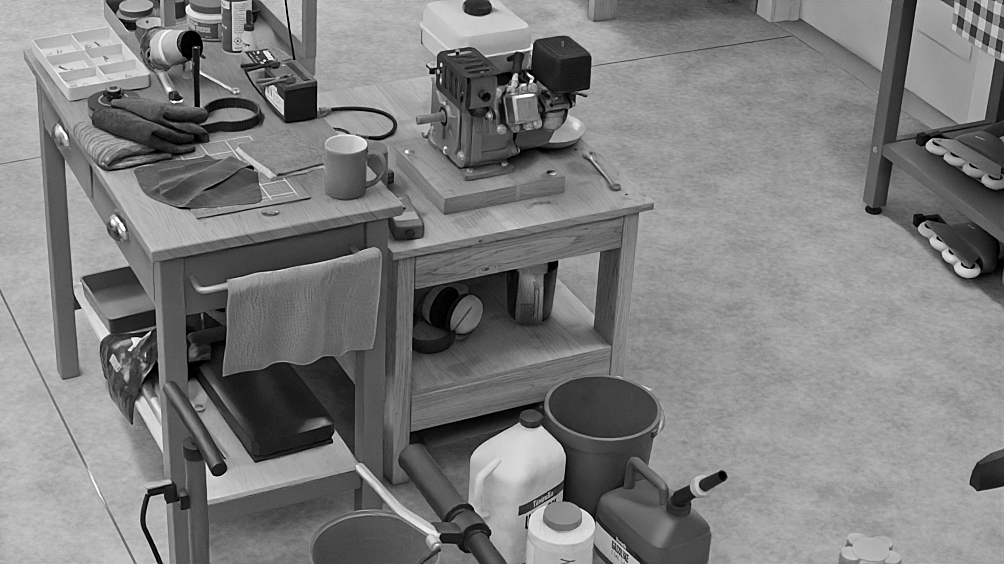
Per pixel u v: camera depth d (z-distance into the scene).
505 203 3.987
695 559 3.805
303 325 3.462
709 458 4.254
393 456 4.063
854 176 5.507
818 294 4.907
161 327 3.415
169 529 3.663
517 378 4.117
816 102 5.940
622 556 3.844
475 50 3.816
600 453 3.890
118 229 3.518
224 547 3.891
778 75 6.103
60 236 4.205
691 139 5.657
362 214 3.463
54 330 4.352
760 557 3.954
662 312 4.789
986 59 5.488
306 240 3.469
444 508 1.891
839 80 6.099
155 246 3.314
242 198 3.472
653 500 3.833
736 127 5.747
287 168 3.563
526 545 3.878
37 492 4.010
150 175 3.538
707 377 4.541
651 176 5.434
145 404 3.916
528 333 4.226
